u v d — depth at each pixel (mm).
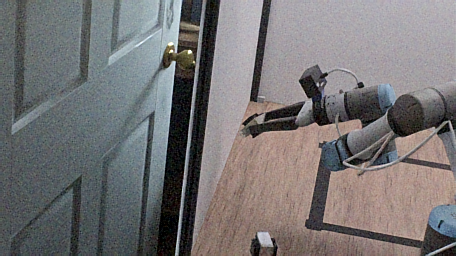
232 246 1971
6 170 1758
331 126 2554
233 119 2297
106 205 2288
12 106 1720
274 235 2029
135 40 2214
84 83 1991
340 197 2211
